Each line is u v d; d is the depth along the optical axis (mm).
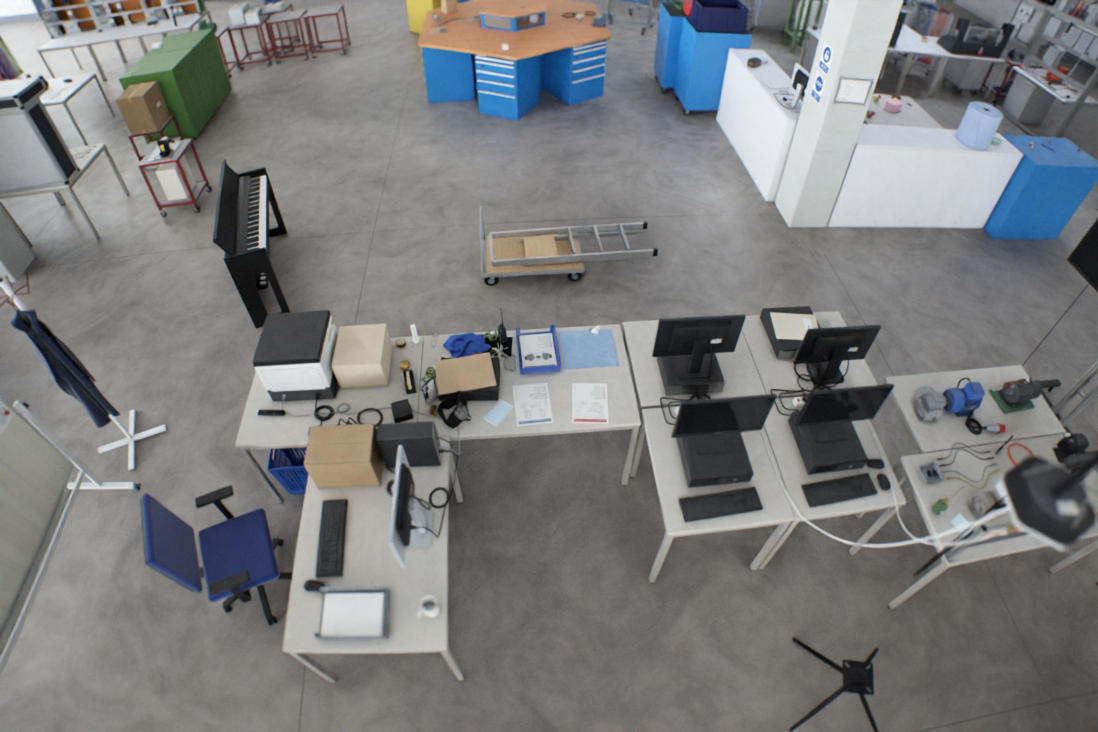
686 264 5560
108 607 3314
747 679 3153
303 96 8183
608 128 7329
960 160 5430
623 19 9905
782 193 6060
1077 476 1607
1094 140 7961
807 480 3191
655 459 3296
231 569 3081
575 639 3336
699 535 3775
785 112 5649
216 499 3158
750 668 3195
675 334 3362
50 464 3306
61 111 8525
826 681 3117
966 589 3433
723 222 6016
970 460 3244
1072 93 7343
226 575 3055
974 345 4898
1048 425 3400
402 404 3457
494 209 6131
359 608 2692
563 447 4230
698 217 6065
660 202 6234
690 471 3135
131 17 9233
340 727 2958
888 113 6422
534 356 3786
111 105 8520
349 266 5540
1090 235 3594
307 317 3495
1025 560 3537
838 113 5012
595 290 5310
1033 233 5975
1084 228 6250
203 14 9297
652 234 5860
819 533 3758
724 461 3174
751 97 6364
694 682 3155
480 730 2984
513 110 7367
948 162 5446
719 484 3175
